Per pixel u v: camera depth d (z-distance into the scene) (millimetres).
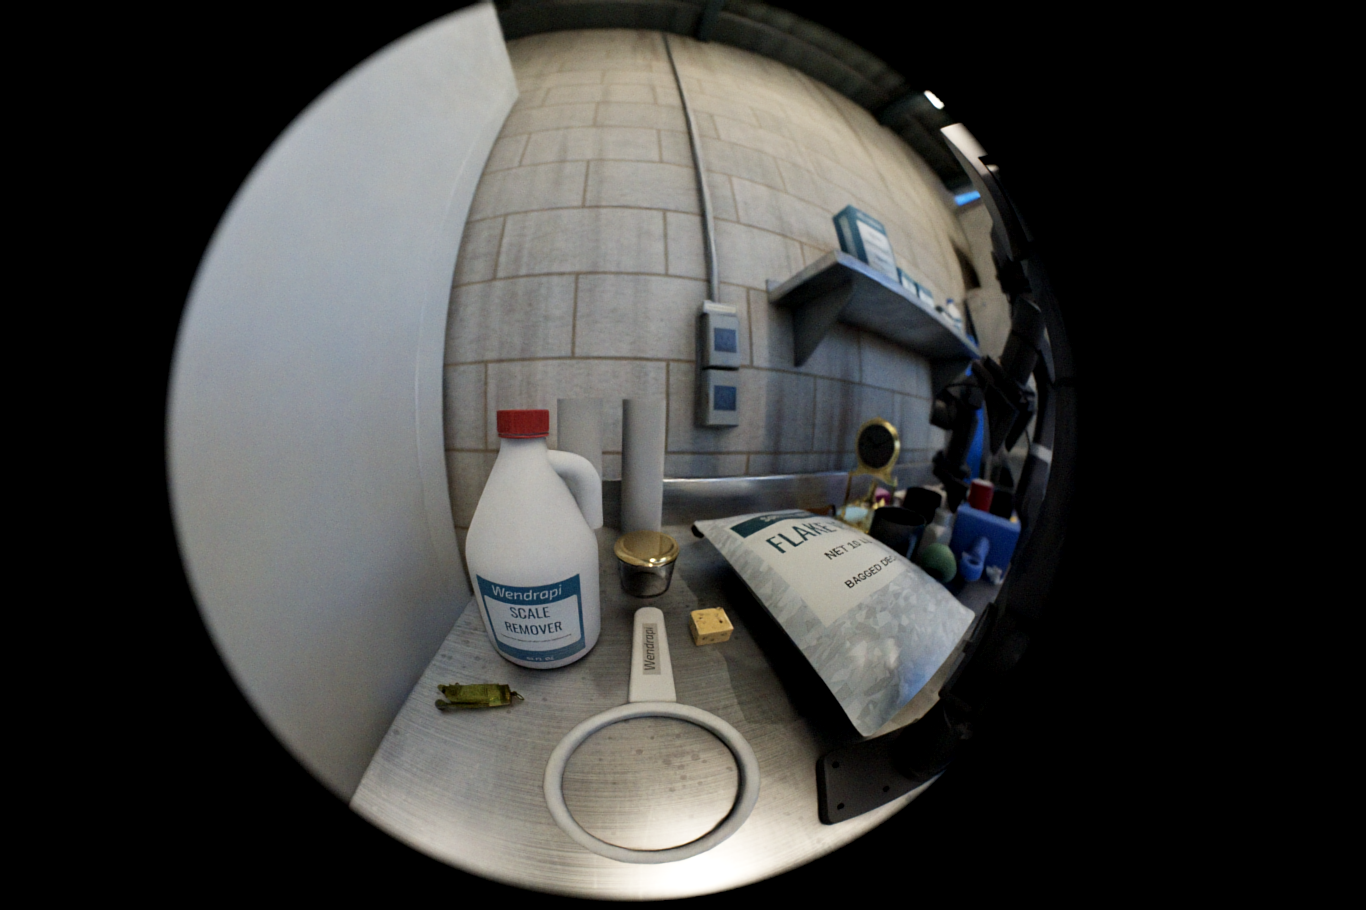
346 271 197
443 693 127
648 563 290
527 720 128
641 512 377
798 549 248
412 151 194
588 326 552
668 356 568
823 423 605
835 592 172
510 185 484
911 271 554
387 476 351
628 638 239
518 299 535
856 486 548
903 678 70
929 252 539
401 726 77
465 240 502
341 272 189
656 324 558
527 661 180
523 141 455
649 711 140
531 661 180
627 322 554
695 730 124
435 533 486
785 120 448
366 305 261
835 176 495
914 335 466
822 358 583
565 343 554
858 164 475
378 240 236
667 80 410
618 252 531
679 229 528
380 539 314
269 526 106
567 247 524
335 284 186
